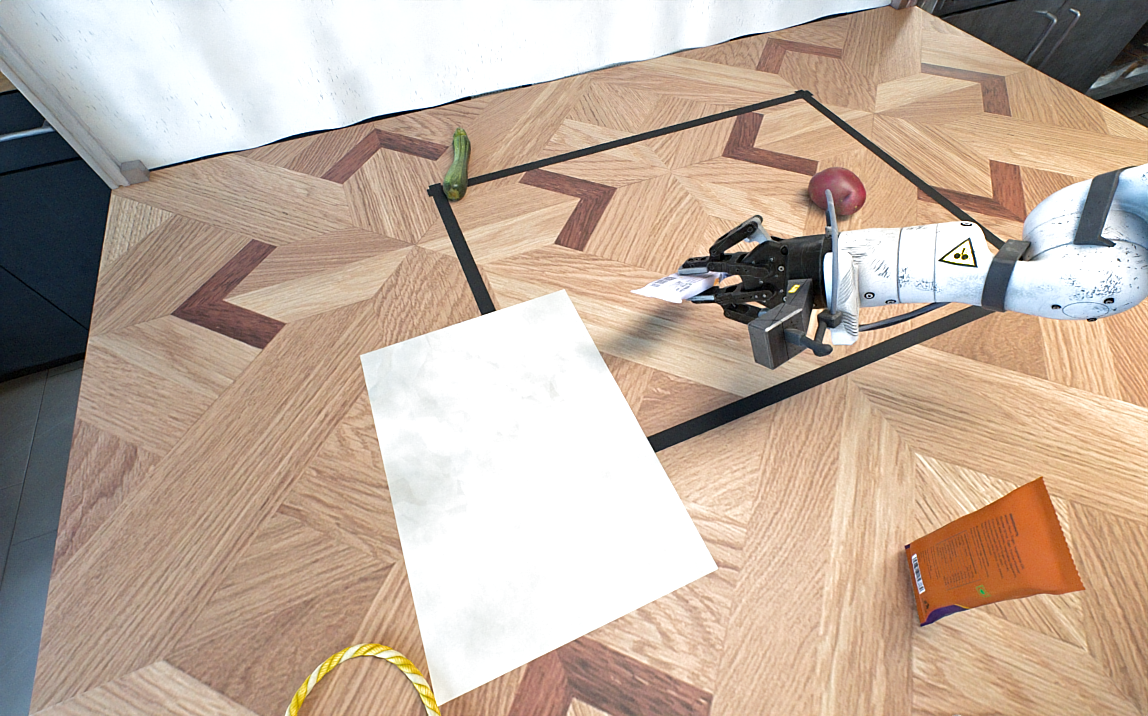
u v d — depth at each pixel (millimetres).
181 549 526
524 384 637
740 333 681
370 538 531
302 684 451
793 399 623
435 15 894
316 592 502
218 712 447
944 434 595
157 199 850
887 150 914
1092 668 461
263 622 487
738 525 536
